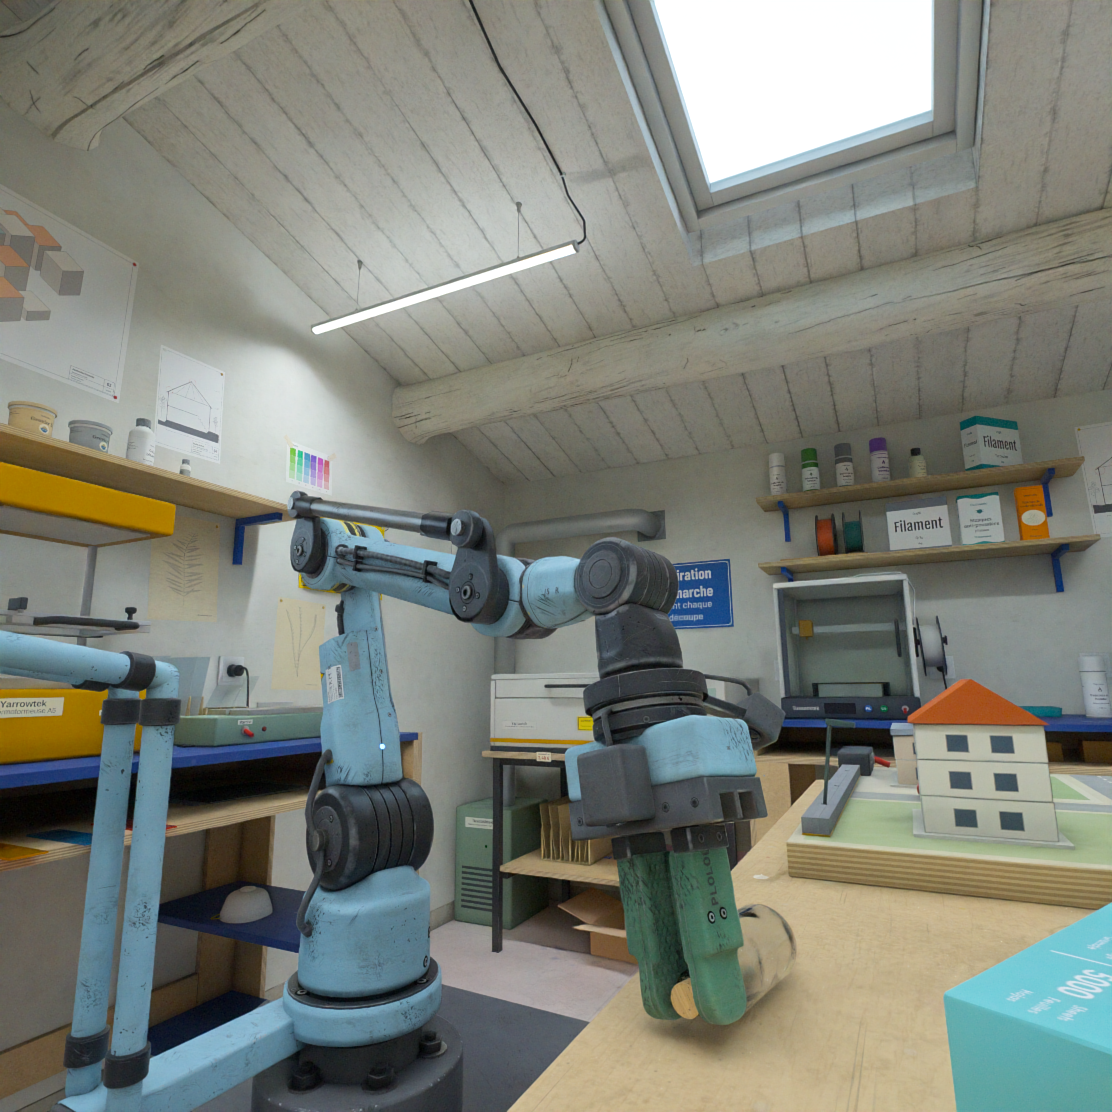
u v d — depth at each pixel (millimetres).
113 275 1858
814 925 482
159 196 2003
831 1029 337
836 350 2209
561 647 3351
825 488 2917
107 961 432
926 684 2634
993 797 603
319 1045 492
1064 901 517
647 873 354
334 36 1669
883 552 2554
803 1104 278
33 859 1002
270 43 1699
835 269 2154
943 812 618
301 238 2254
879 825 670
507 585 458
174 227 2037
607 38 1617
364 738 571
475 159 1931
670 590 413
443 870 2892
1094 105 1640
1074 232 1869
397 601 2787
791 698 2318
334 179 2037
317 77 1764
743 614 2985
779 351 2237
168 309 1995
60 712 1178
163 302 1983
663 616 403
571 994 2197
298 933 1565
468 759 3128
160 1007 1771
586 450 3261
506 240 2179
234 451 2153
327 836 539
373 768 566
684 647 3079
